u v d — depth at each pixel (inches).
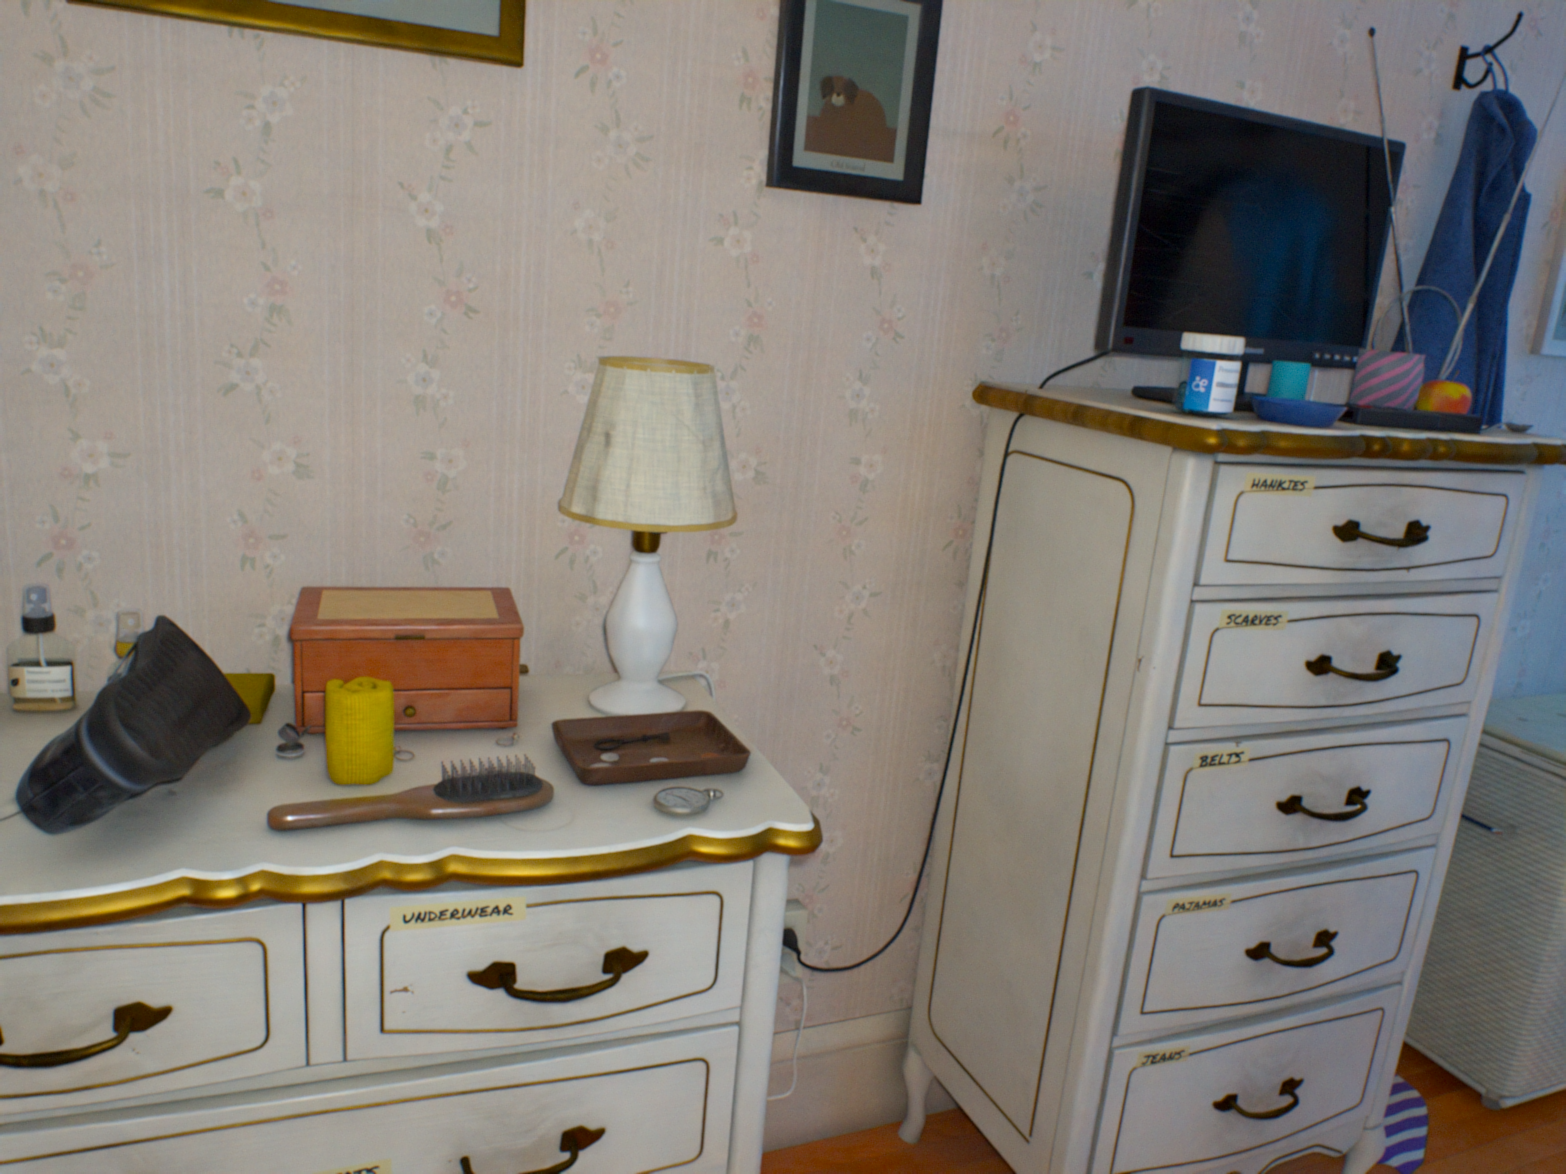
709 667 59.90
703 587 58.60
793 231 55.60
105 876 33.81
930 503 62.48
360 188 47.91
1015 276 60.90
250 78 45.38
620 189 51.98
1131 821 51.83
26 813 34.10
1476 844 77.31
